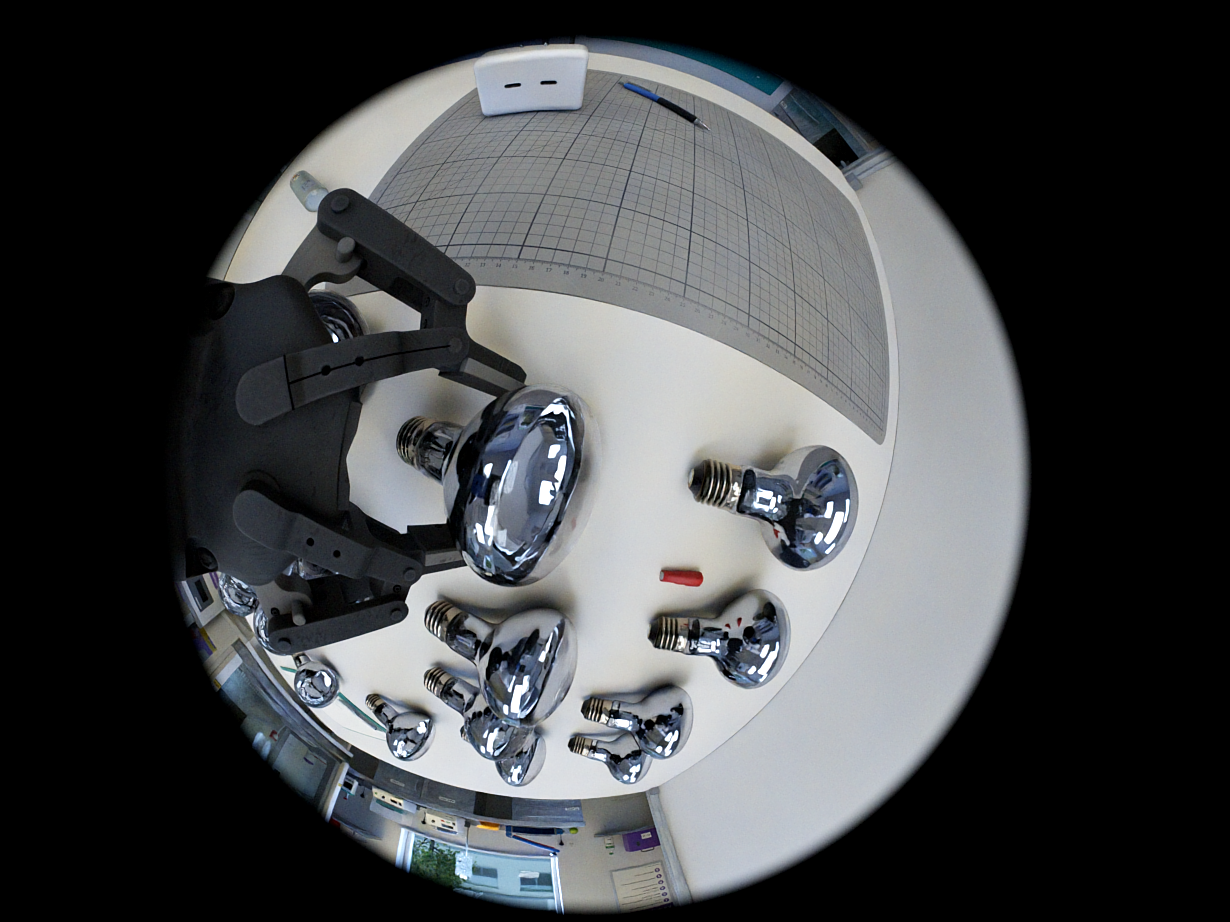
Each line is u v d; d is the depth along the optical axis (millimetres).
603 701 171
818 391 144
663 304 119
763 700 261
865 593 192
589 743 187
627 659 173
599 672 174
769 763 179
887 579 163
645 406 133
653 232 107
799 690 228
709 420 139
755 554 167
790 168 85
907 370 147
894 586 149
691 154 87
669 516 148
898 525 166
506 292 110
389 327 102
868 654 146
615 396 130
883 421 167
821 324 133
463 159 71
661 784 379
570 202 97
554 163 85
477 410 122
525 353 119
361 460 116
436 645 150
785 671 242
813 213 104
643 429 135
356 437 112
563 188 93
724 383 135
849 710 123
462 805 515
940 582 79
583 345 122
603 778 280
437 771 245
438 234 90
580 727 198
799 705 210
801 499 99
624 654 171
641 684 186
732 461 147
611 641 166
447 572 138
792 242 114
